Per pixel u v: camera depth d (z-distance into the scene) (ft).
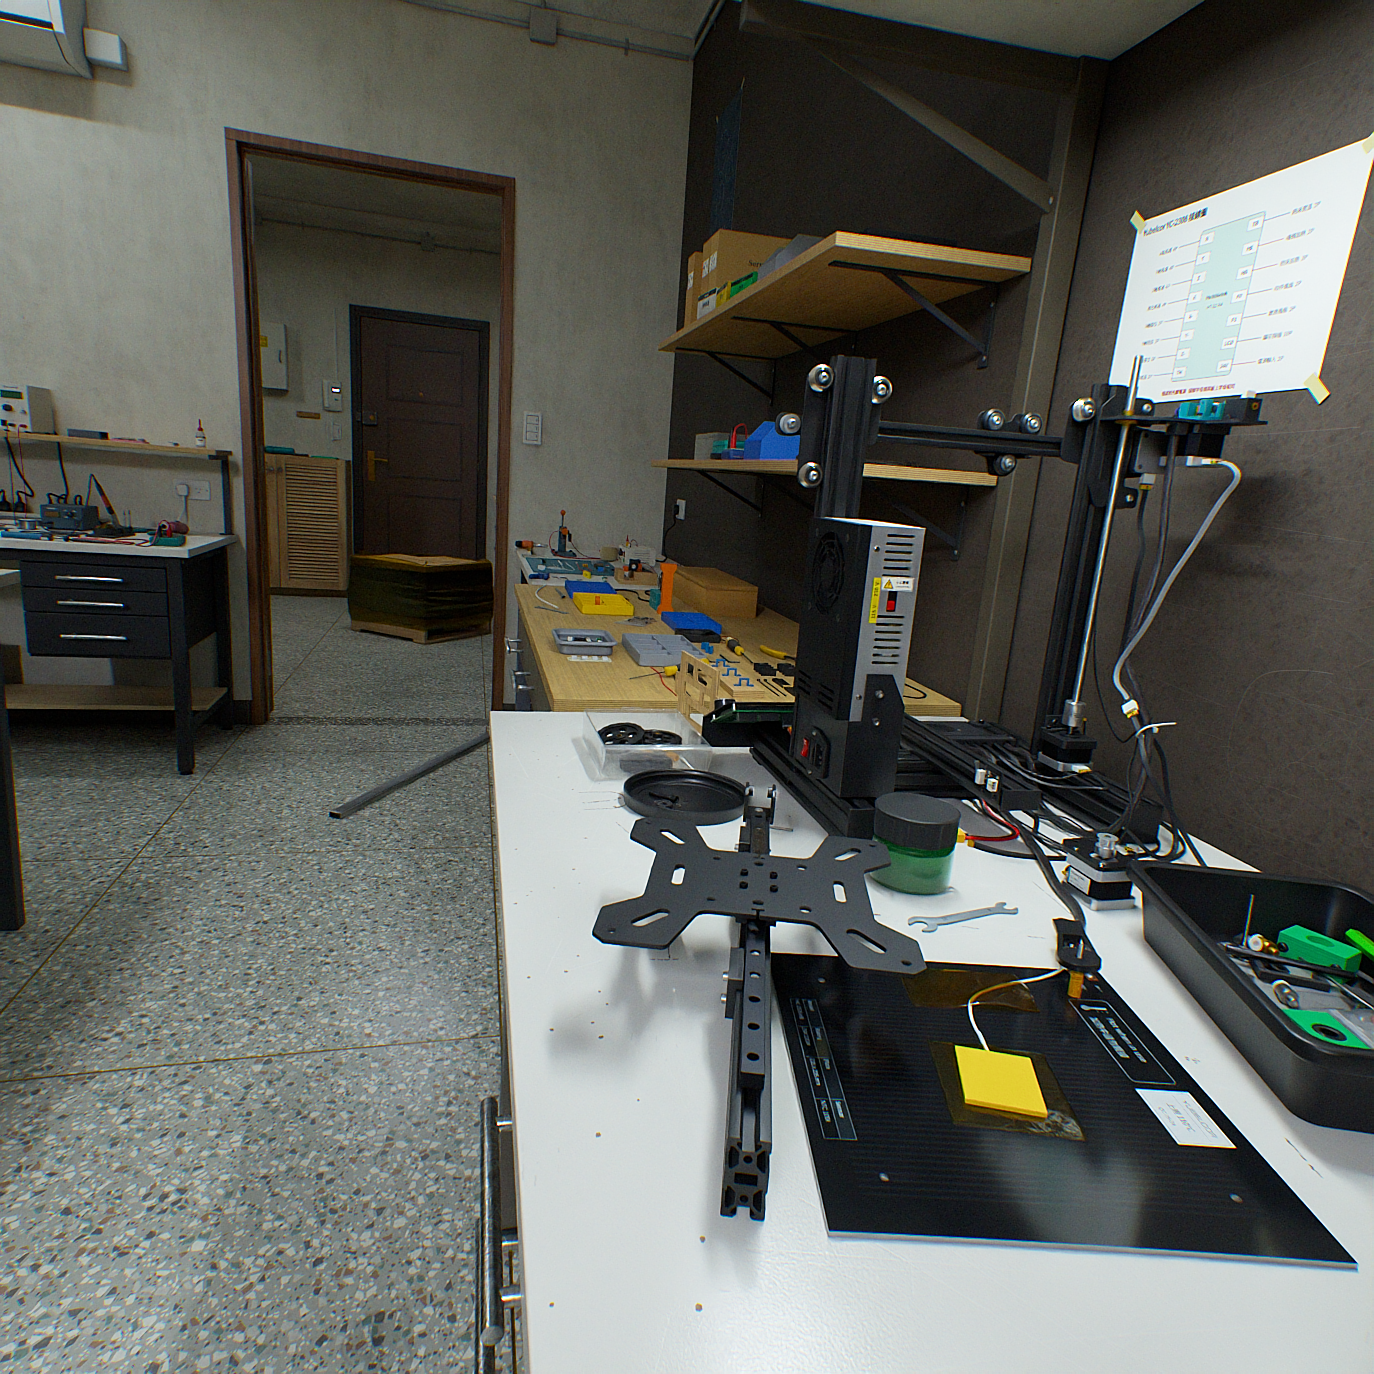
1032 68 3.754
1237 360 3.151
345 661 15.576
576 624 6.272
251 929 6.811
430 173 10.717
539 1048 1.688
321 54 10.244
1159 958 2.219
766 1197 1.384
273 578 21.605
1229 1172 1.514
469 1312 3.928
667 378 11.903
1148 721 2.912
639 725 3.468
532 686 5.992
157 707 10.304
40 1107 4.941
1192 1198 1.449
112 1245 4.151
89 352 10.383
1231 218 3.201
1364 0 2.787
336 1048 5.540
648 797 3.010
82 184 10.026
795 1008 1.860
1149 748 2.884
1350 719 2.733
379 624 17.912
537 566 9.582
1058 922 2.187
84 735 10.836
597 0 10.647
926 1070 1.698
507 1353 3.767
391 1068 5.394
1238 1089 1.746
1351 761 2.728
